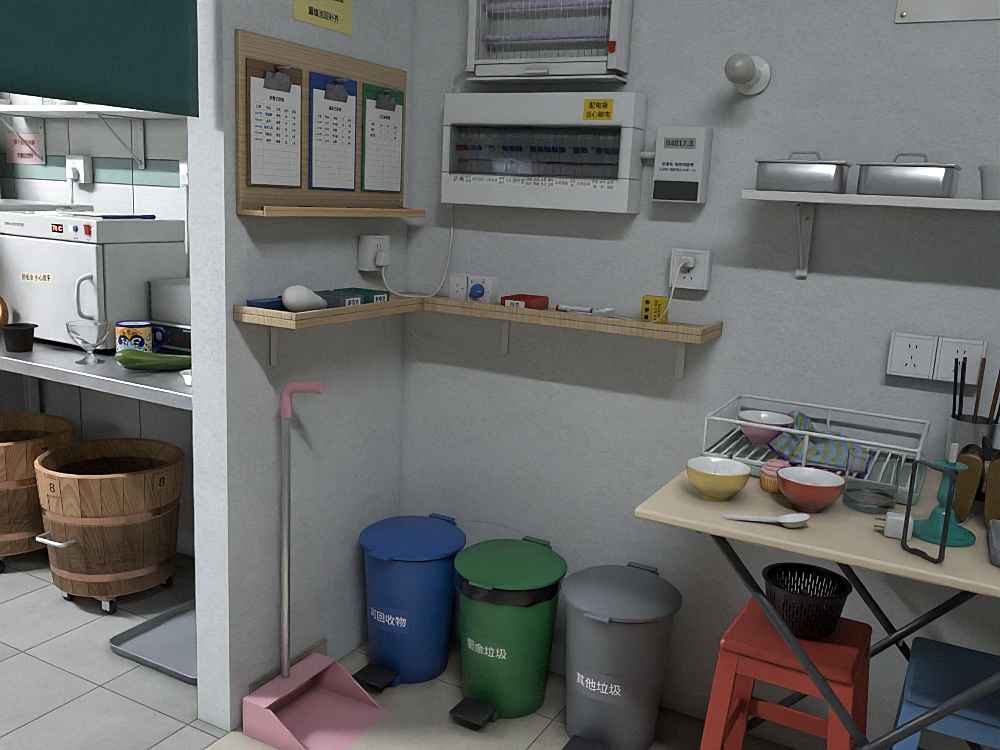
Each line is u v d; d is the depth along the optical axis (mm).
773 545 1413
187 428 2899
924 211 1794
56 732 2010
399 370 2445
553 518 2306
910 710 1531
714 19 1932
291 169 1941
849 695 1576
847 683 1570
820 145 1868
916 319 1831
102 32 1577
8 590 2677
